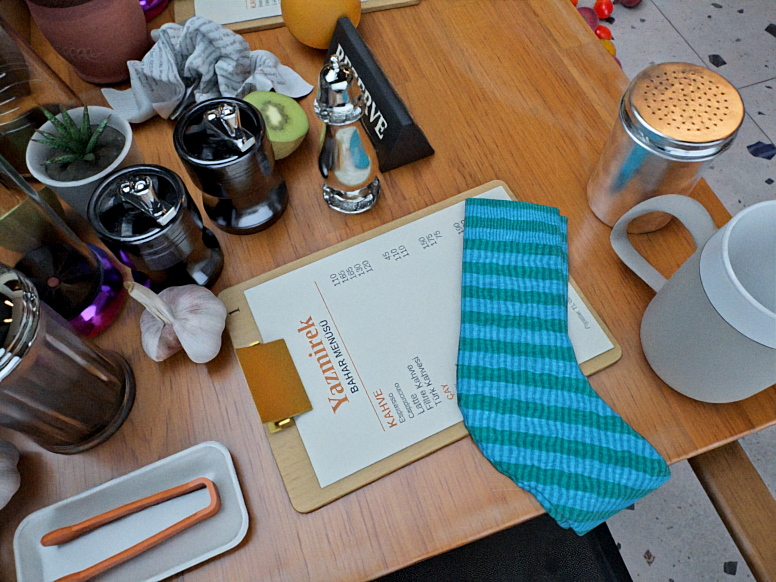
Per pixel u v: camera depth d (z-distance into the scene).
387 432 0.359
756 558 0.412
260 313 0.398
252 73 0.505
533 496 0.347
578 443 0.351
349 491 0.346
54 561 0.333
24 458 0.365
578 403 0.360
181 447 0.365
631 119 0.355
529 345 0.375
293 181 0.459
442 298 0.400
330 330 0.391
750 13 1.619
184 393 0.381
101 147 0.406
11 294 0.270
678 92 0.357
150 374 0.388
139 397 0.381
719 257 0.290
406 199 0.448
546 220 0.421
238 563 0.334
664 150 0.349
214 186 0.386
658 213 0.404
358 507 0.346
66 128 0.391
